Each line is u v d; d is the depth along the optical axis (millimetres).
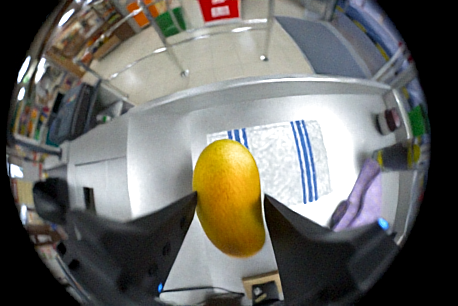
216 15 699
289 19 1349
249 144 249
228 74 1238
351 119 217
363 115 208
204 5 595
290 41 1230
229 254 65
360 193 170
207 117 280
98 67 2131
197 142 272
